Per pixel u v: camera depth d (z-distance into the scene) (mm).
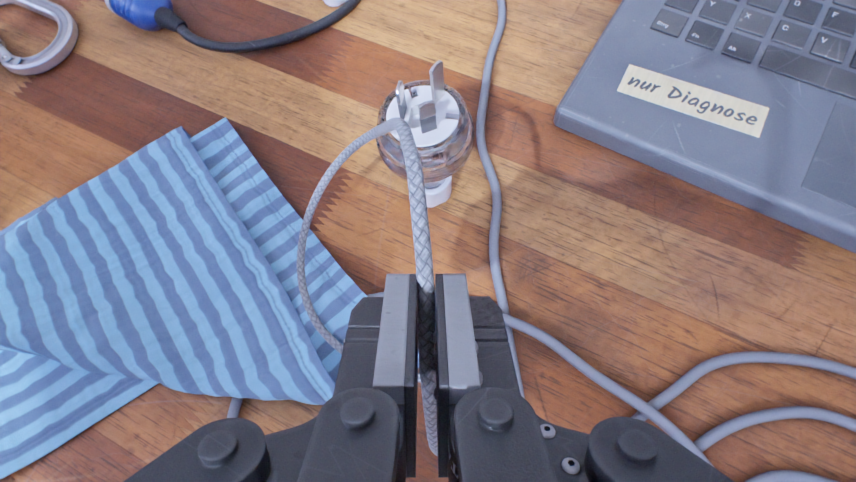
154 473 67
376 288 252
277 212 269
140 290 254
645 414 214
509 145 277
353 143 209
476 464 68
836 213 232
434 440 134
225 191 270
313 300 243
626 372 228
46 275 256
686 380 221
